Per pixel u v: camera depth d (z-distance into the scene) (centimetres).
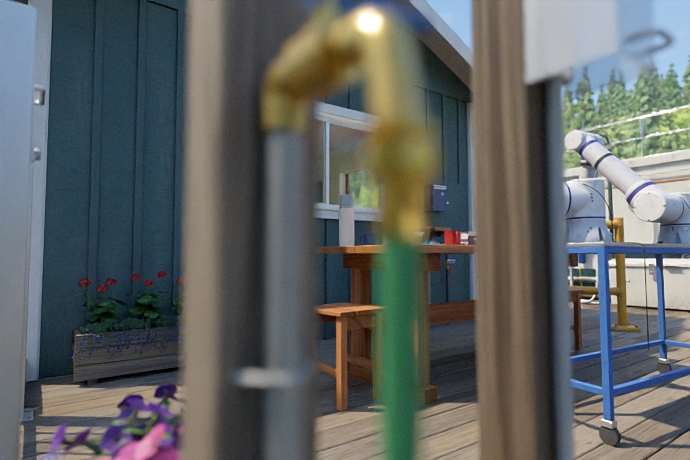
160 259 292.6
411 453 20.6
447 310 261.5
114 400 213.3
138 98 287.5
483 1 61.5
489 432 58.5
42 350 252.3
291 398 30.4
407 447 20.6
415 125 20.7
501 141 58.4
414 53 444.6
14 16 92.1
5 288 89.1
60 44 264.8
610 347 163.2
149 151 291.8
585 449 158.1
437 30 414.8
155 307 276.6
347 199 255.3
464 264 478.1
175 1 304.8
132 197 284.3
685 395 218.8
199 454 32.7
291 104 31.2
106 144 276.8
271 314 30.7
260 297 32.7
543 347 55.1
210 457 30.8
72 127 266.3
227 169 31.6
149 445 62.8
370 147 21.1
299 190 31.7
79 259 265.2
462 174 483.5
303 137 35.6
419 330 21.3
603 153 249.9
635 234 669.6
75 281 263.4
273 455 30.1
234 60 32.4
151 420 72.2
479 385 60.0
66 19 267.2
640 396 219.4
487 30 60.8
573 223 190.3
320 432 174.8
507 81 57.9
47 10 258.8
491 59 60.1
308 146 35.8
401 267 20.9
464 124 489.7
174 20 305.6
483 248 60.2
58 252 259.1
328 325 367.1
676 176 629.3
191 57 37.8
